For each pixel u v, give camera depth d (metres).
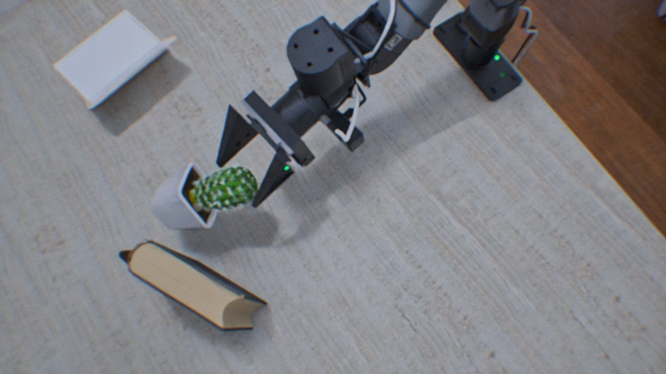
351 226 0.763
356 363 0.698
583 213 0.772
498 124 0.822
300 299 0.727
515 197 0.780
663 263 0.747
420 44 0.872
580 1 1.862
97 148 0.804
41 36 0.874
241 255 0.747
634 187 1.619
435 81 0.848
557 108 1.713
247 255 0.748
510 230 0.762
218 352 0.702
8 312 0.718
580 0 1.863
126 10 0.893
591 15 1.841
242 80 0.847
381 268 0.742
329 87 0.528
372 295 0.729
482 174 0.792
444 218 0.768
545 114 0.828
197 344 0.705
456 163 0.798
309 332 0.711
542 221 0.767
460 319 0.718
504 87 0.833
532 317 0.720
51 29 0.879
